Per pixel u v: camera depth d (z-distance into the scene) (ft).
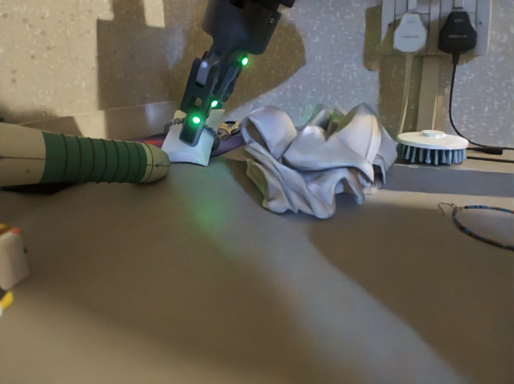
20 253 0.477
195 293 0.463
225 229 0.662
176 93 2.197
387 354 0.340
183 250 0.585
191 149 1.173
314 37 1.635
